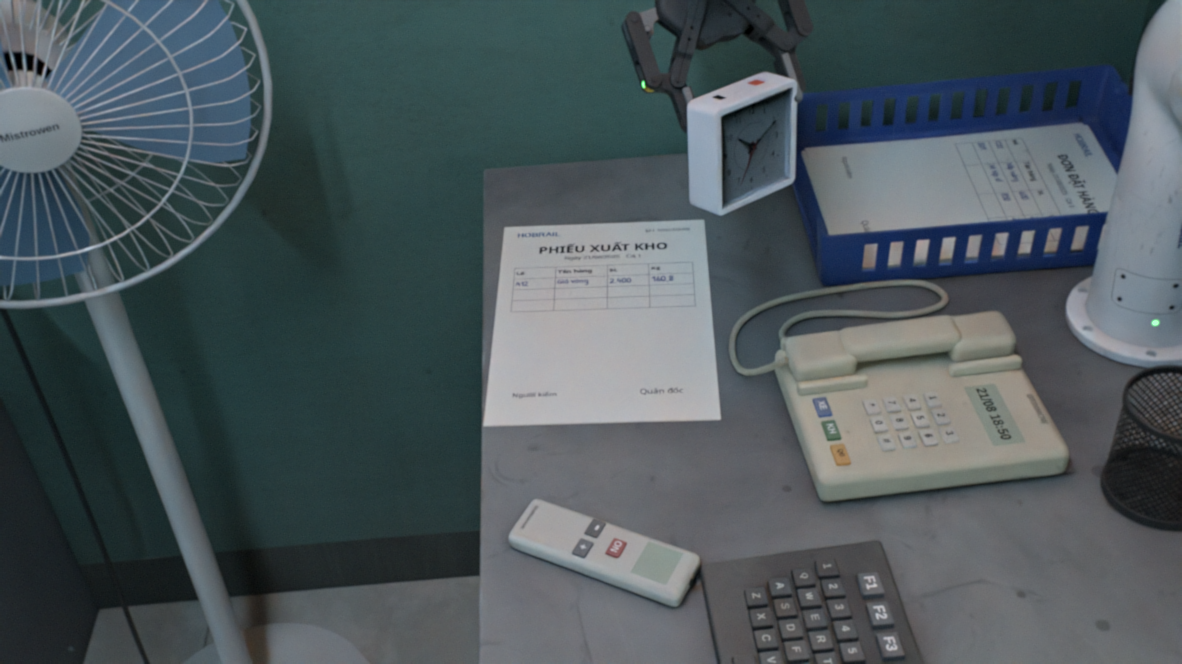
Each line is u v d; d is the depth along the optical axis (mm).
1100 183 1396
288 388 1772
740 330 1275
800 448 1154
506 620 1037
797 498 1112
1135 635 997
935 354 1183
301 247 1626
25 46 1207
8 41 1114
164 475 1516
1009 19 1475
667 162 1497
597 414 1200
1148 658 982
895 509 1097
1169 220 1123
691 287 1327
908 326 1164
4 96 1134
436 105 1508
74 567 1950
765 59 1490
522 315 1311
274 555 1980
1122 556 1050
